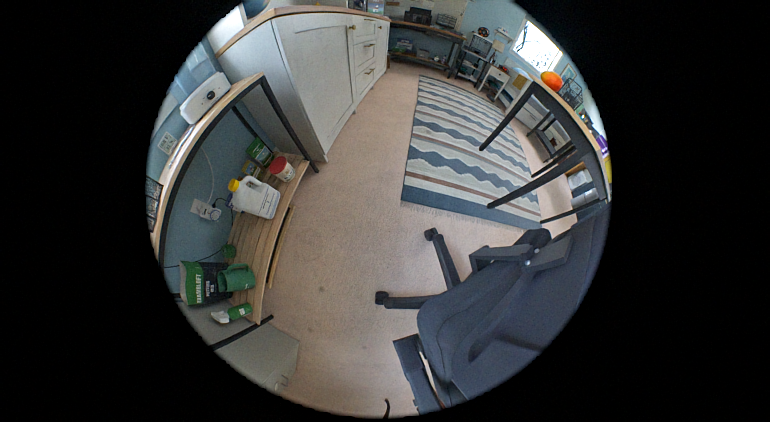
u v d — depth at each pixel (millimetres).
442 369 77
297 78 305
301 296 476
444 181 770
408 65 1750
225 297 242
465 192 746
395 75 1442
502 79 1178
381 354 352
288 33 158
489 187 772
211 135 274
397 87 1258
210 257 296
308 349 324
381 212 684
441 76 1636
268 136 632
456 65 1668
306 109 425
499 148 962
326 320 433
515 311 73
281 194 550
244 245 427
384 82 1306
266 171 598
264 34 120
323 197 701
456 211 694
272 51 182
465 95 1375
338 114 709
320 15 186
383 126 944
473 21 698
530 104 1004
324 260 569
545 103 239
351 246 608
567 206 752
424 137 912
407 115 1021
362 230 642
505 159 910
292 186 570
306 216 653
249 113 448
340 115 738
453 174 794
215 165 339
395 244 621
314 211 667
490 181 794
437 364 89
